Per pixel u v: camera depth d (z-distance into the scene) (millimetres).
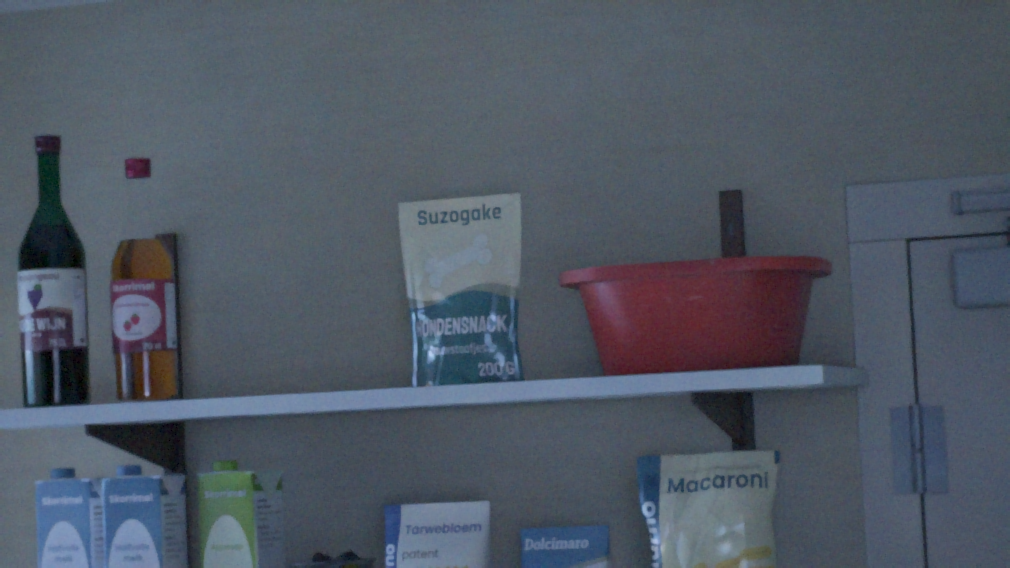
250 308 2956
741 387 2506
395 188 2907
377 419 2900
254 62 2969
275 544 2774
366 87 2924
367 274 2913
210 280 2973
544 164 2854
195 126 2988
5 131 3066
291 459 2931
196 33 2995
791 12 2774
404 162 2906
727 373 2510
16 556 3034
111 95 3024
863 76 2746
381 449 2897
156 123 3004
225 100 2978
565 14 2854
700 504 2629
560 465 2831
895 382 2720
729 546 2614
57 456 3024
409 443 2887
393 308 2901
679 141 2806
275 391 2942
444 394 2600
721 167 2790
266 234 2954
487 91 2878
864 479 2726
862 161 2742
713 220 2790
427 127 2899
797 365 2632
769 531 2622
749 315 2550
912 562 2705
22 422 2748
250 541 2739
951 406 2701
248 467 2947
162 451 2938
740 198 2771
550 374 2839
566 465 2829
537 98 2859
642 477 2664
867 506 2723
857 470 2728
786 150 2768
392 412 2895
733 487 2625
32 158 3053
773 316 2560
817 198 2755
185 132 2992
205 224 2978
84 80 3037
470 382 2696
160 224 2996
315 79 2944
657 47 2819
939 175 2716
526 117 2862
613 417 2814
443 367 2705
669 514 2635
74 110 3039
